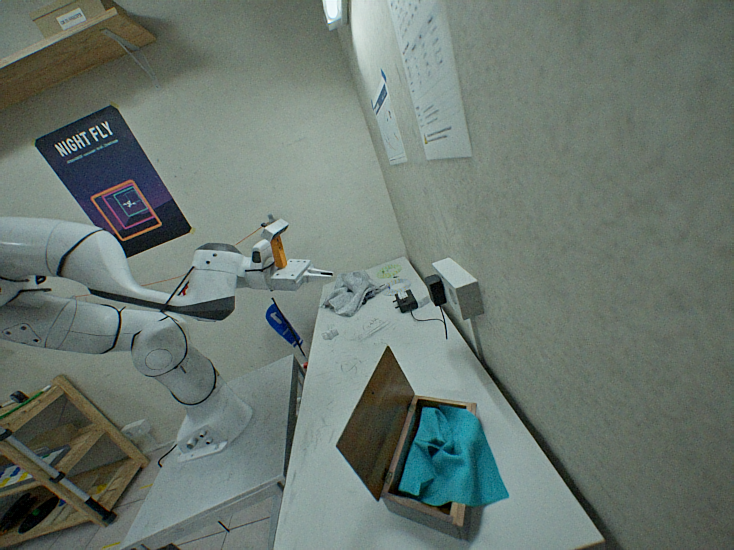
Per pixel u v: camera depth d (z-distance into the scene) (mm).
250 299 1476
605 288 215
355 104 1183
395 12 430
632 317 200
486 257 429
